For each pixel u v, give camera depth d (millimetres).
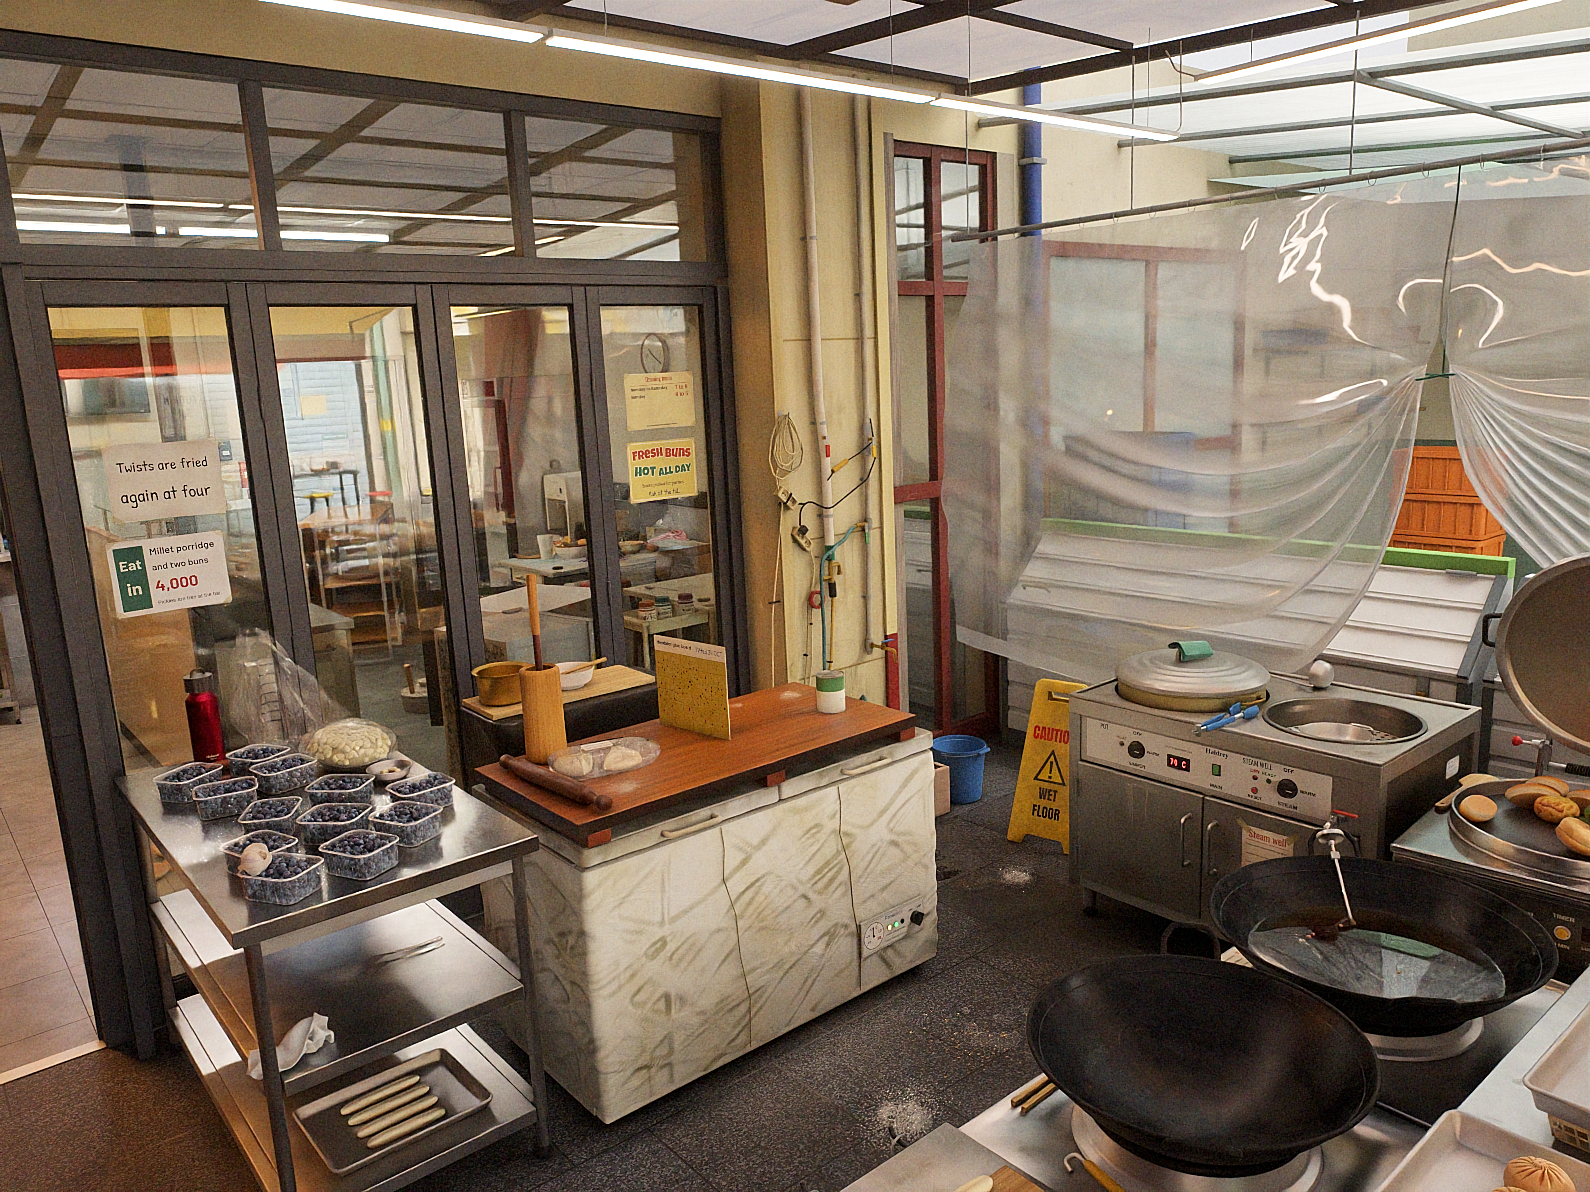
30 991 3632
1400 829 3103
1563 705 3054
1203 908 3406
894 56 4535
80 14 2944
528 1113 2697
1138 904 3608
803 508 4420
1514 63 3810
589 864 2658
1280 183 6441
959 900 3954
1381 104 4640
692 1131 2815
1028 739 4410
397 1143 2561
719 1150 2742
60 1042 3335
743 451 4445
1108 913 3814
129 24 3014
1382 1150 1868
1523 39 3458
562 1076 2941
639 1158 2727
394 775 2967
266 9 3217
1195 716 3420
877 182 4435
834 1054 3103
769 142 4093
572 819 2649
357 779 2845
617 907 2724
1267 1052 1998
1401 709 3372
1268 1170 1750
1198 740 3346
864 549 4655
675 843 2817
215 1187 2695
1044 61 4651
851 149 4355
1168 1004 2114
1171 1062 2039
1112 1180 1792
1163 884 3503
